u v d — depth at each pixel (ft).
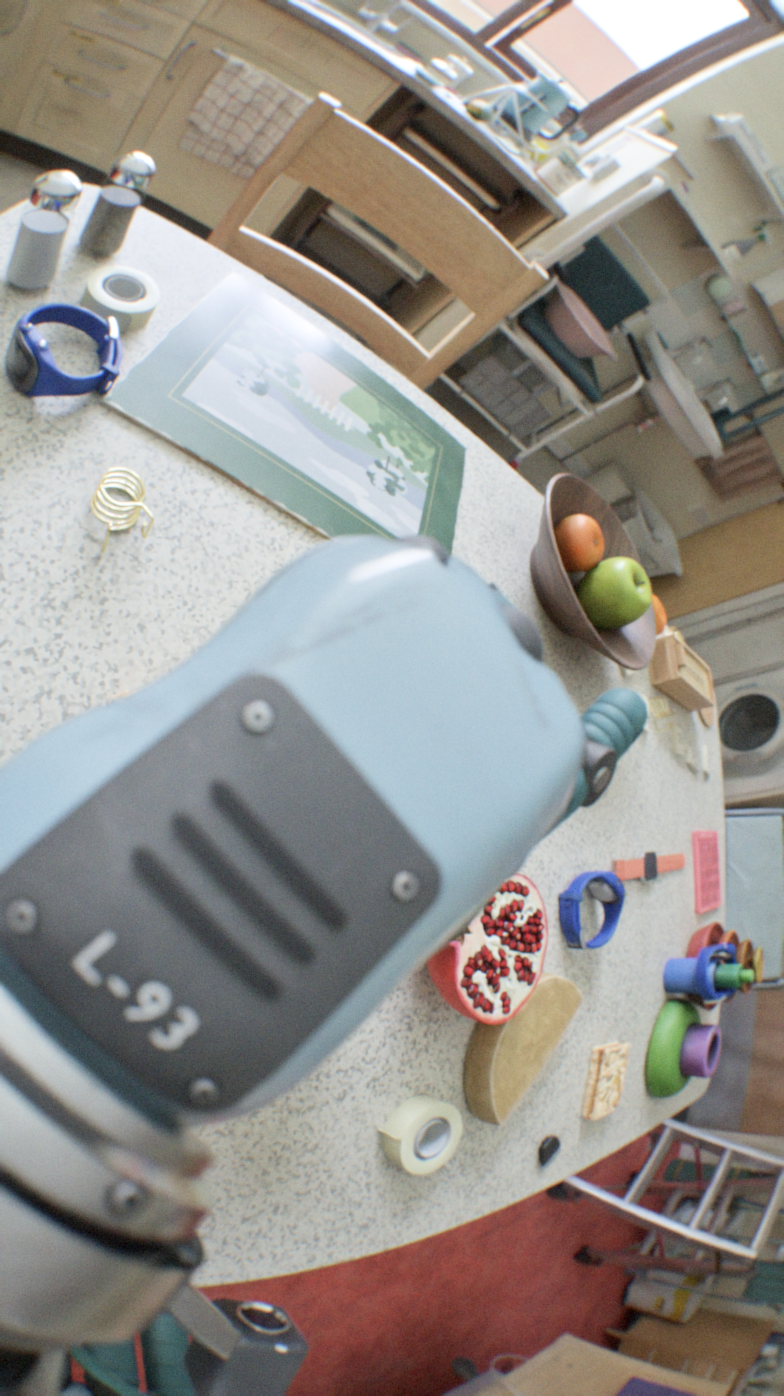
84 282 0.864
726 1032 7.015
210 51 2.025
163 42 1.856
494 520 1.665
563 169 2.988
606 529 1.896
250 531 1.042
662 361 5.329
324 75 2.362
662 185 2.622
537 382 5.642
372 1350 2.330
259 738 0.173
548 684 0.243
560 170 3.005
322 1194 0.744
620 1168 5.138
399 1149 0.823
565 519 1.722
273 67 2.251
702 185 3.662
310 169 1.456
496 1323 3.153
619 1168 5.123
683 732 2.387
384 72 2.324
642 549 8.613
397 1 2.141
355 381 1.367
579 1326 3.838
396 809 0.191
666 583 9.262
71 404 0.820
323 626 0.198
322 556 0.227
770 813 3.510
